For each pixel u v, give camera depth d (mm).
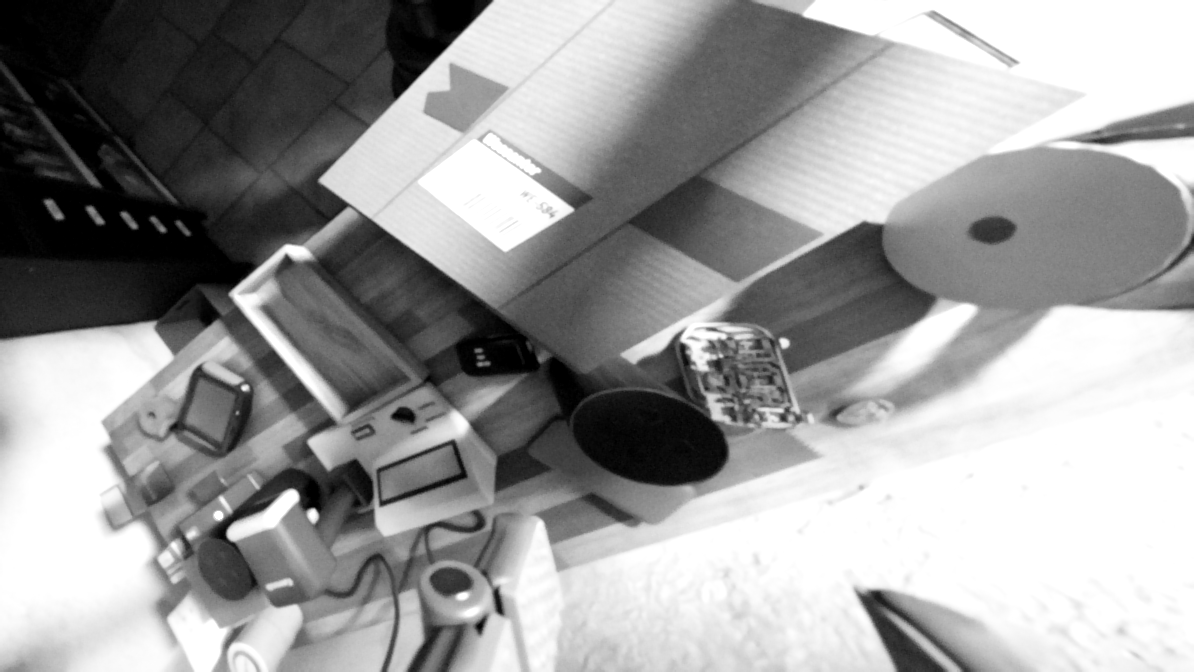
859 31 163
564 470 347
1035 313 242
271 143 1610
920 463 262
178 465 612
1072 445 249
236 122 1709
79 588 780
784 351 294
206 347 589
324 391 444
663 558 348
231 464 559
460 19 566
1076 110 237
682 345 320
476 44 238
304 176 1525
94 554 837
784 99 173
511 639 58
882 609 57
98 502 919
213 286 1434
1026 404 243
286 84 1581
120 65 2140
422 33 606
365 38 1413
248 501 438
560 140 215
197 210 1805
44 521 824
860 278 277
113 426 696
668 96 193
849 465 277
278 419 521
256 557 294
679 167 190
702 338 294
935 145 153
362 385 451
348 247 477
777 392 273
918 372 264
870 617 59
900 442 267
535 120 221
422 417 397
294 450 507
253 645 438
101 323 1315
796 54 172
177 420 595
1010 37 250
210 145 1783
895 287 269
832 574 262
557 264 214
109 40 2194
